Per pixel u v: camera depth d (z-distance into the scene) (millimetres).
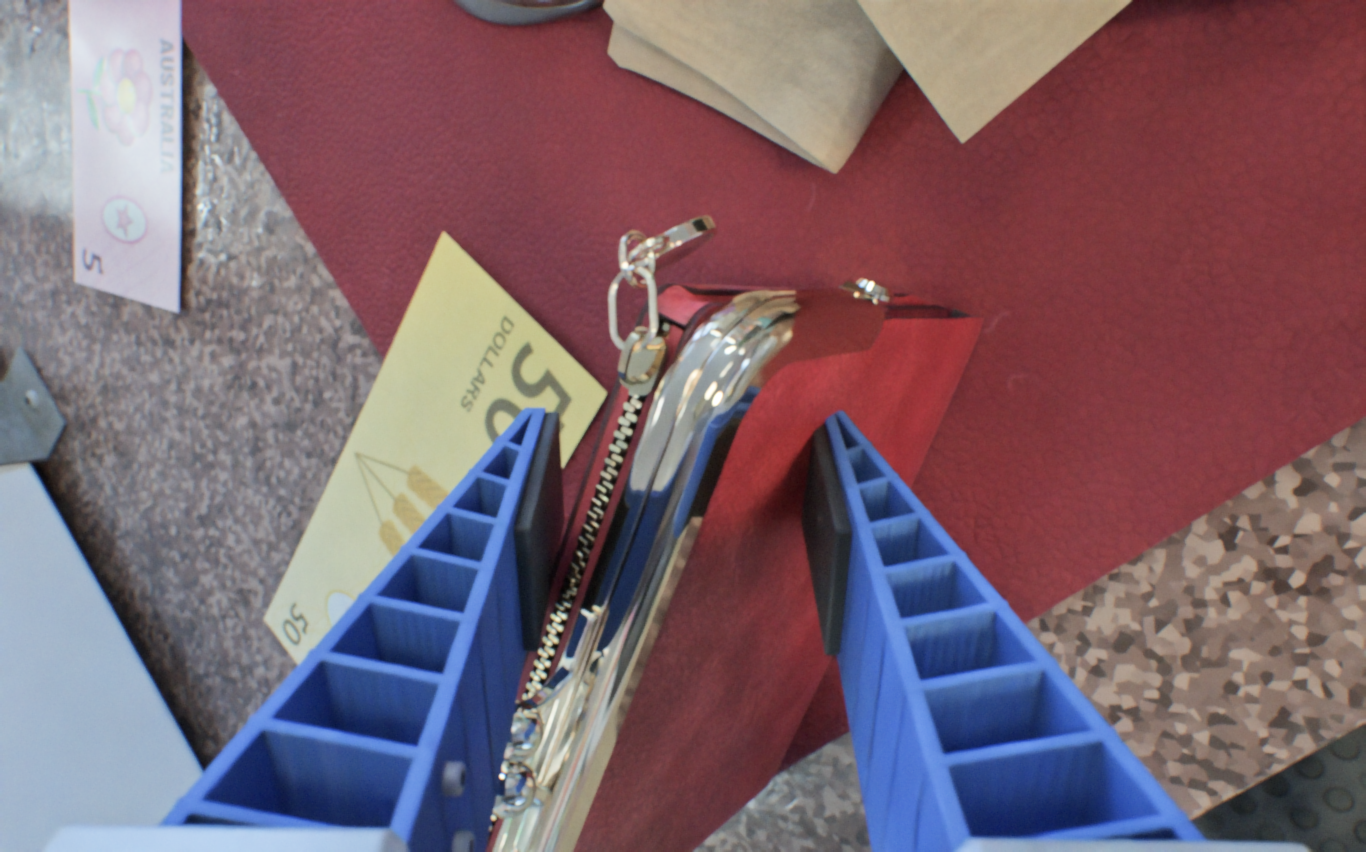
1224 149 171
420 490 285
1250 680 183
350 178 284
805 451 146
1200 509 180
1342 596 174
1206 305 175
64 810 318
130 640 382
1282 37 165
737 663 168
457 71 258
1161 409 181
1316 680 177
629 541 127
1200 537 184
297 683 93
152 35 324
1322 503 173
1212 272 174
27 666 340
